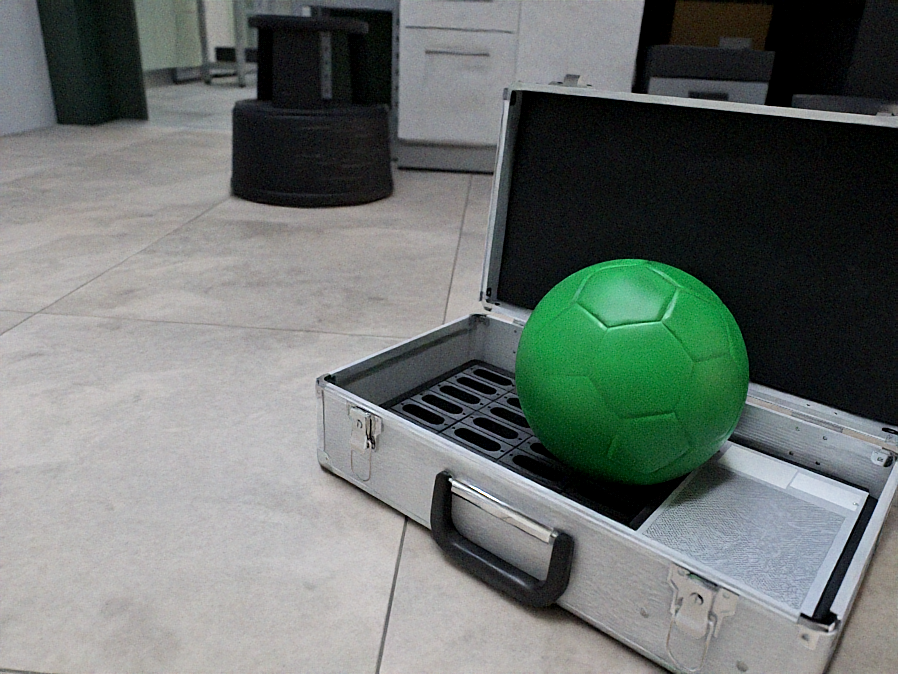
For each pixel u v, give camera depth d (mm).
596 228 758
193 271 1240
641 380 526
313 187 1693
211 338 981
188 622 516
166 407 800
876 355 612
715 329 546
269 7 4954
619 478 577
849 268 612
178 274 1221
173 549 586
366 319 1071
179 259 1298
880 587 583
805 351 648
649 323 535
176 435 747
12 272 1192
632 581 486
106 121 2913
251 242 1421
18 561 565
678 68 1970
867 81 1892
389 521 633
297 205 1734
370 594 550
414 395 772
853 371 626
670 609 467
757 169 643
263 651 495
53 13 2655
